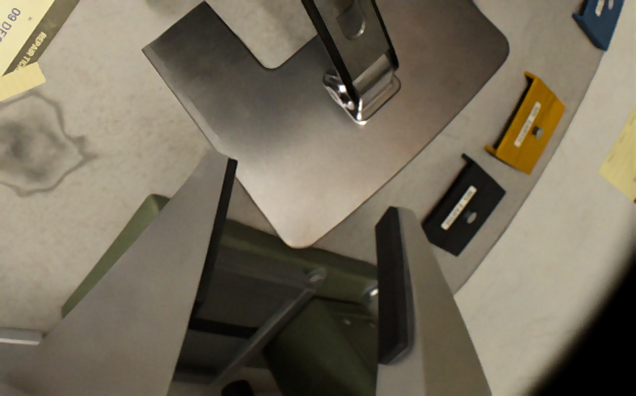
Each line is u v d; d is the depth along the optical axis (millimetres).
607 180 327
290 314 298
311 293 296
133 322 54
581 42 377
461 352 50
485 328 374
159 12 290
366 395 236
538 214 393
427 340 53
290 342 320
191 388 389
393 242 75
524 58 359
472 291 419
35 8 277
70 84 292
